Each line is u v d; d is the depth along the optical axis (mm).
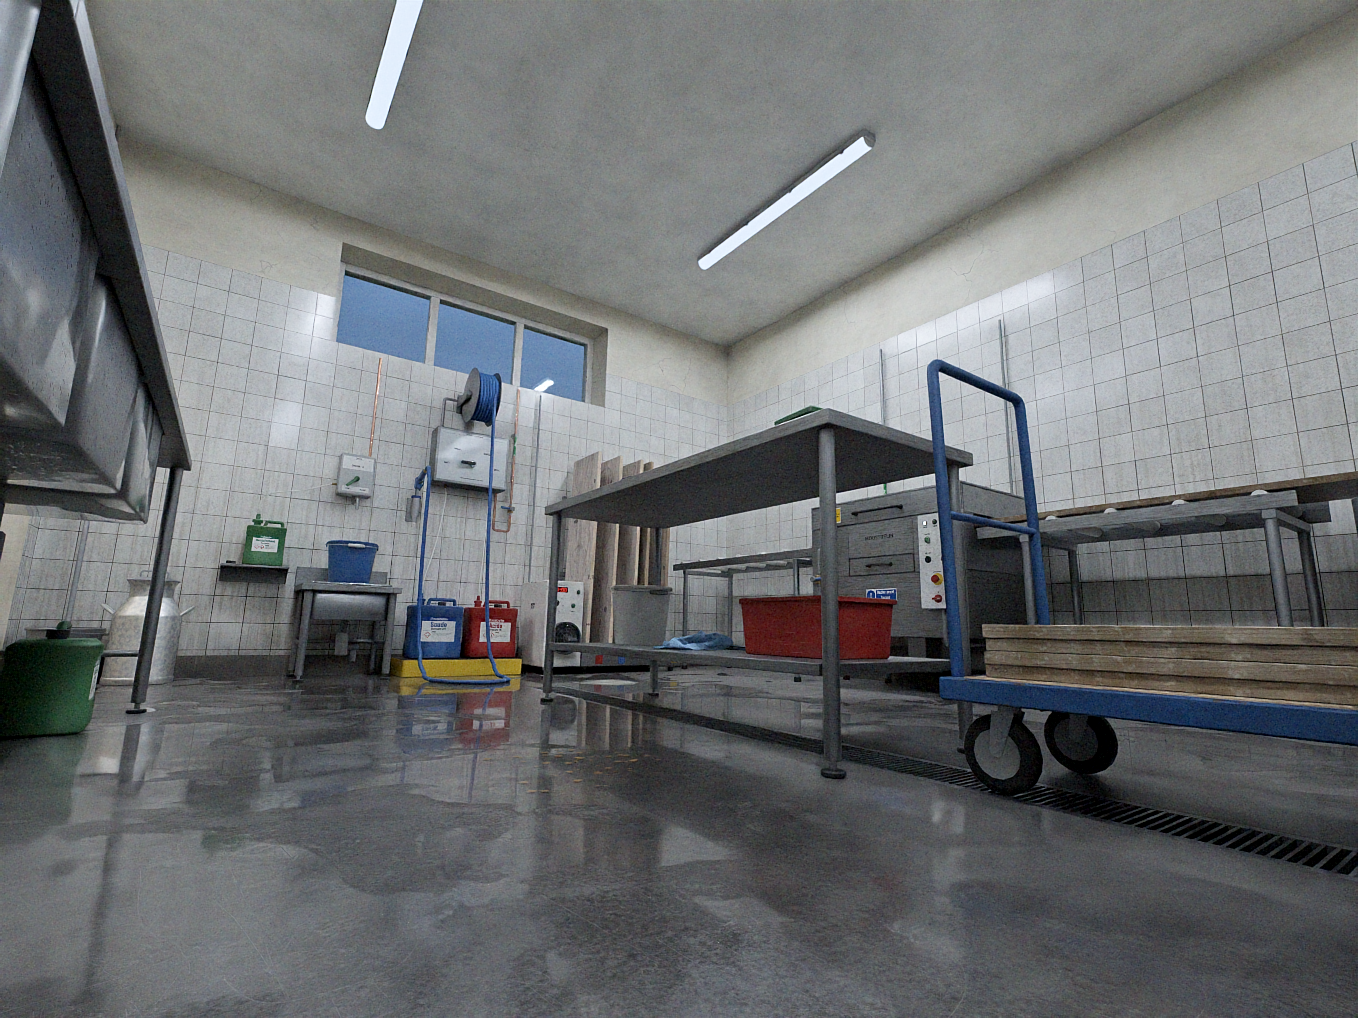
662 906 748
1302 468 2661
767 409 5507
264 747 1623
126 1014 525
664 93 3202
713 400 5899
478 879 816
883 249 4473
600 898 767
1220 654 1037
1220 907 778
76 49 608
